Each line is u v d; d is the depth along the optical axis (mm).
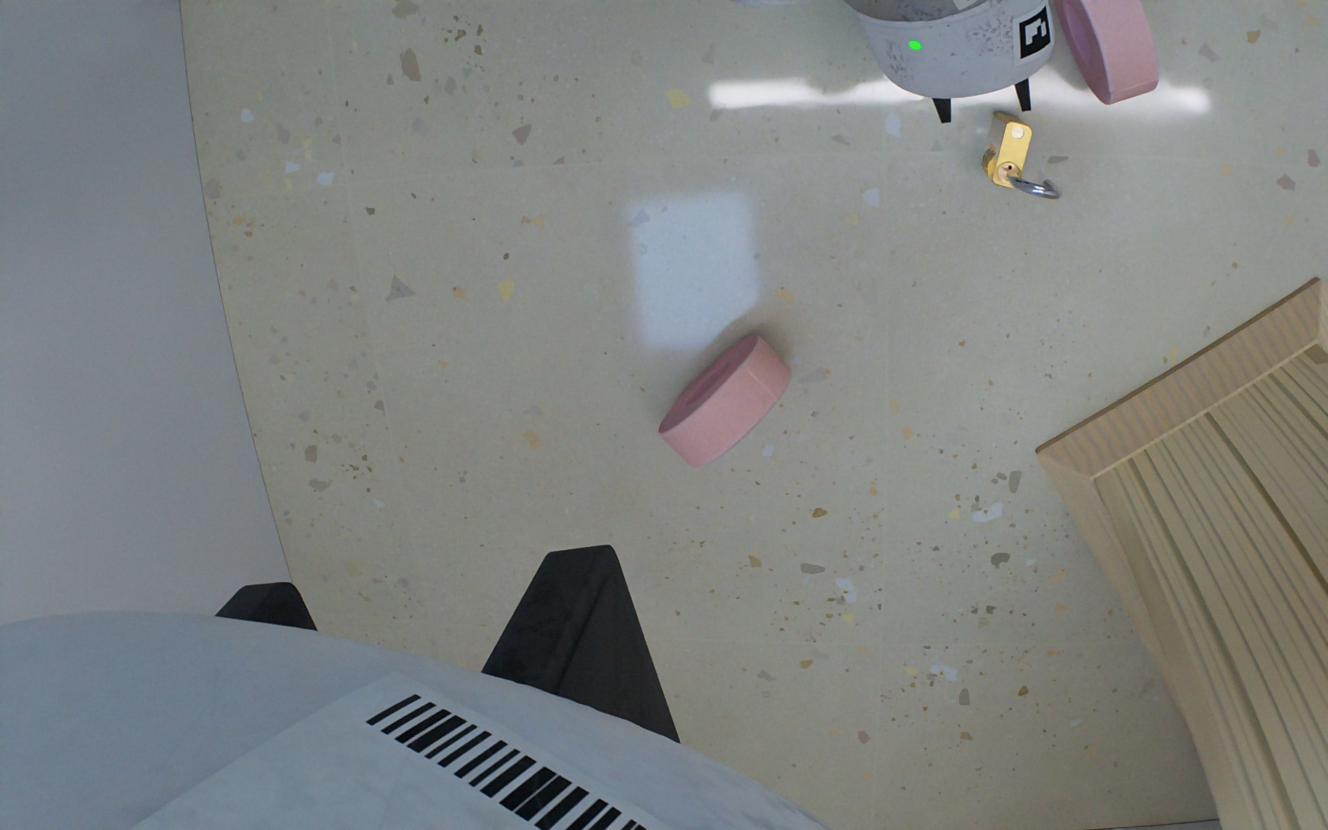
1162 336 469
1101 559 515
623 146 476
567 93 470
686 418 454
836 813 628
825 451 524
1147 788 585
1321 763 251
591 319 515
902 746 596
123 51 434
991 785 600
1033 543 526
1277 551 346
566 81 467
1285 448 392
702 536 557
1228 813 263
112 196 440
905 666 571
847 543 544
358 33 472
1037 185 381
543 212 496
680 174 478
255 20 475
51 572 397
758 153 468
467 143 487
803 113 456
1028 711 572
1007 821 611
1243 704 297
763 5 271
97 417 437
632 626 64
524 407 542
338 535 601
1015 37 333
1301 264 440
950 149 452
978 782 600
